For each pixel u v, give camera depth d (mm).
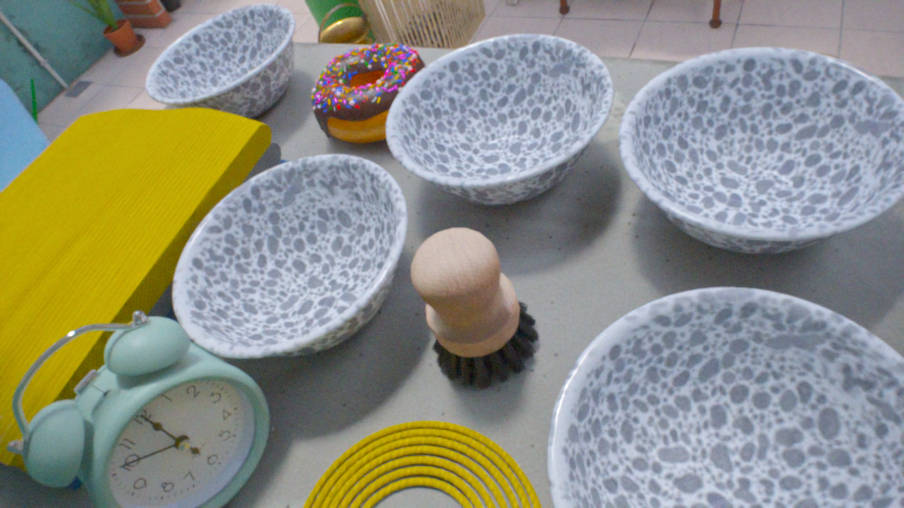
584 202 375
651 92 338
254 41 568
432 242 269
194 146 409
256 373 354
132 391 249
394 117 380
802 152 342
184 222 365
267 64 471
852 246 309
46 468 227
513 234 373
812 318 232
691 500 252
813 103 332
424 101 407
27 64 2554
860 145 310
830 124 327
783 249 282
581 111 389
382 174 348
